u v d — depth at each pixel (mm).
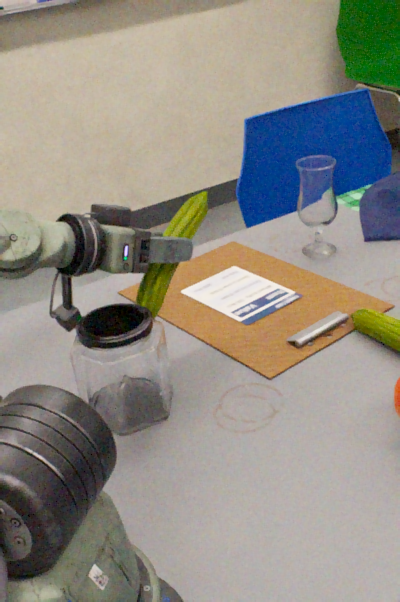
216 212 3299
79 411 464
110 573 488
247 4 3061
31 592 448
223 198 3362
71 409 462
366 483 733
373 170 1817
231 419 843
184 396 890
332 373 899
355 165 1800
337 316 990
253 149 1659
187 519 717
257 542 683
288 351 944
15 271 769
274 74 3254
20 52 2675
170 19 2916
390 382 871
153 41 2915
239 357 945
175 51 2977
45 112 2802
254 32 3126
